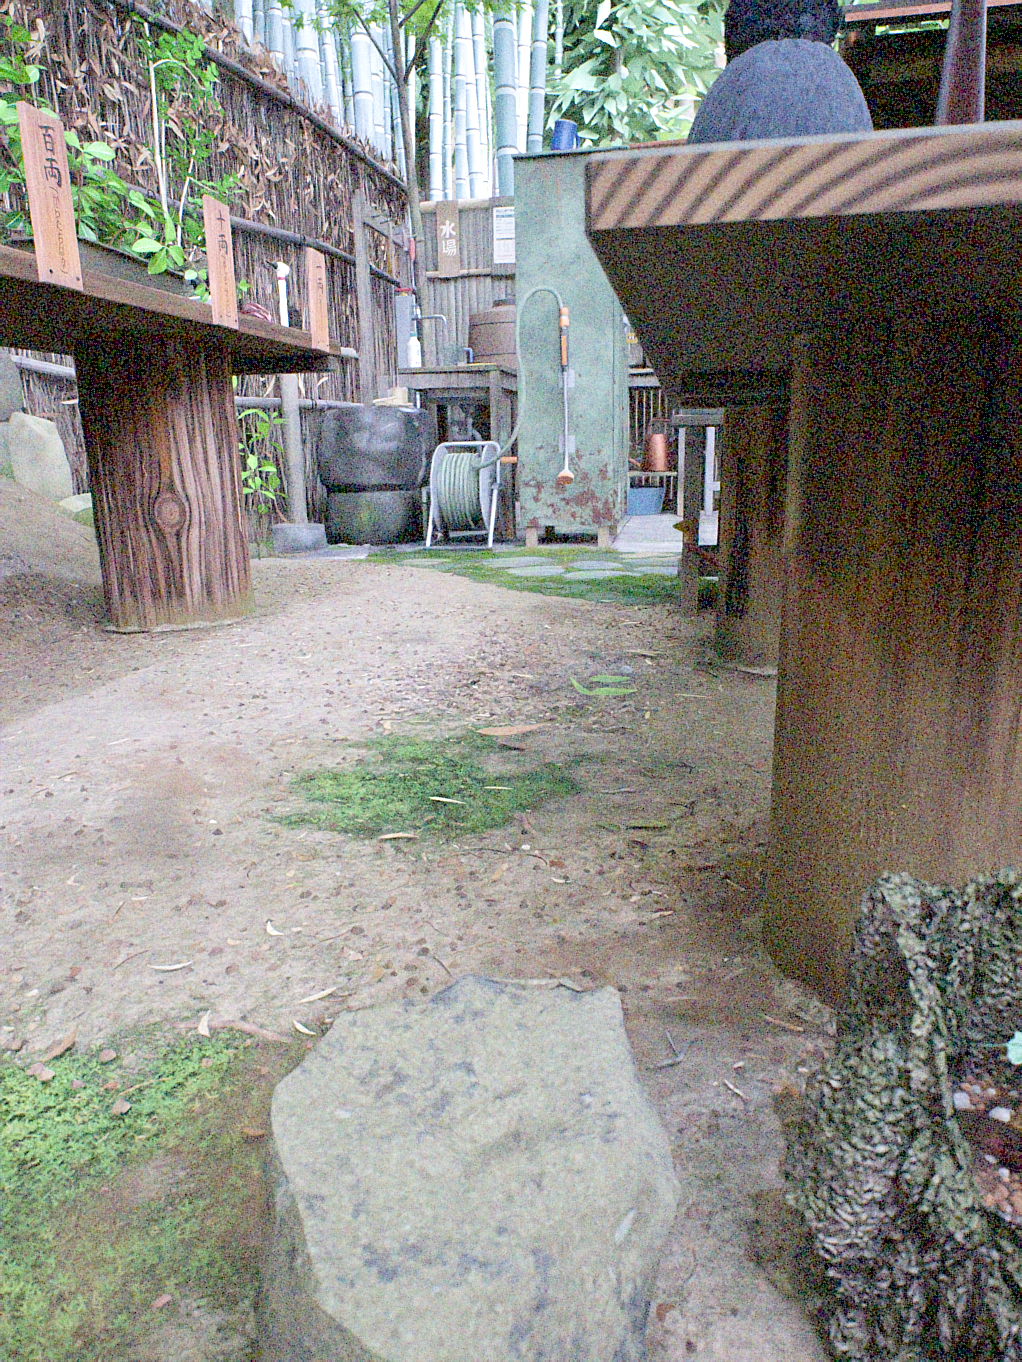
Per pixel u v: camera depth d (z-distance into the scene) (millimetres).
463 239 5439
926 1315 382
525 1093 429
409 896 856
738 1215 497
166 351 2013
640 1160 391
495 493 3664
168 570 2115
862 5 3887
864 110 667
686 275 384
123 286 1542
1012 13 3827
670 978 719
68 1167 545
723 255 344
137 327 1835
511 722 1408
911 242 328
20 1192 524
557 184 3327
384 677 1677
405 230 4499
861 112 662
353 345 4832
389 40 10251
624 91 16721
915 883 431
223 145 3699
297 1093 419
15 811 1080
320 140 4238
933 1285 375
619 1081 430
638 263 356
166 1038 660
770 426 1543
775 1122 564
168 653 1910
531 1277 327
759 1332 432
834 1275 405
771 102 647
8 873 920
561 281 3405
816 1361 418
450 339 5591
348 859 936
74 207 1921
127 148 3451
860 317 531
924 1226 379
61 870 924
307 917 823
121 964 750
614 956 749
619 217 309
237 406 3847
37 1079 621
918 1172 376
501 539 3906
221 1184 528
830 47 687
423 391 4411
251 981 725
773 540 1582
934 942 440
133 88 3387
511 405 3917
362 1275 328
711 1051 630
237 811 1065
